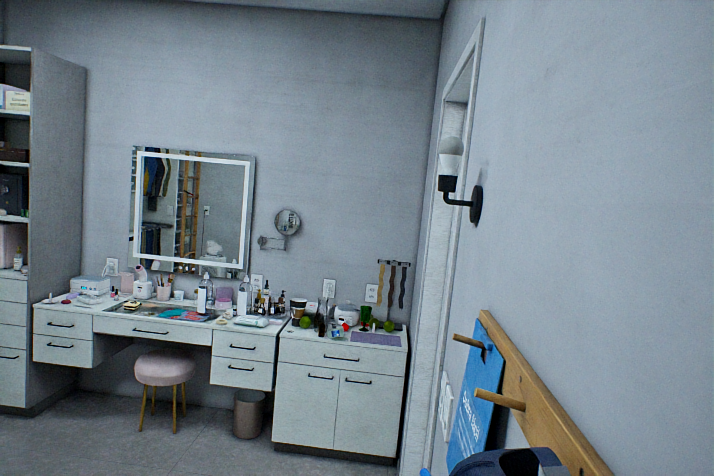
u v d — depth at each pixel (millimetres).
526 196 744
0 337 2937
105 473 2574
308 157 3156
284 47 3091
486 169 1092
